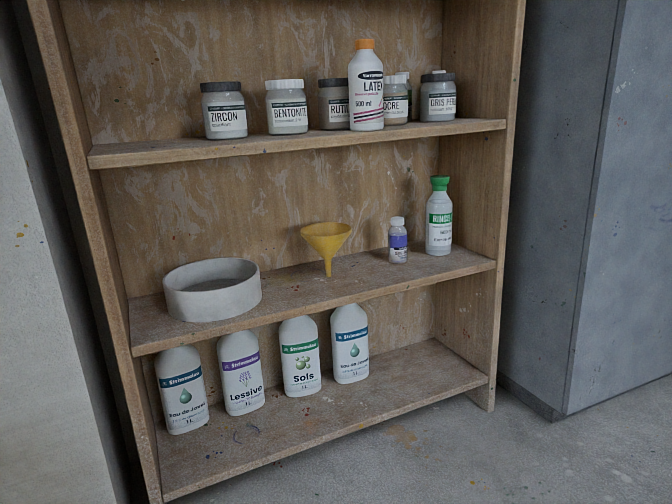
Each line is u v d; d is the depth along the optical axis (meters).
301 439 1.065
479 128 1.012
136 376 0.858
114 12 0.884
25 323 0.719
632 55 0.919
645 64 0.941
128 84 0.926
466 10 1.093
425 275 1.078
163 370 1.041
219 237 1.089
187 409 1.091
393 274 1.094
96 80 0.902
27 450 0.775
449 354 1.373
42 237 0.696
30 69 0.875
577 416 1.269
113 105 0.925
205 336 0.880
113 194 0.970
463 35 1.116
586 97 0.974
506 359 1.346
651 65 0.949
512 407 1.315
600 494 1.032
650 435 1.194
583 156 1.003
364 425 1.118
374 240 1.275
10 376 0.732
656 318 1.226
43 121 0.898
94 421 0.808
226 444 1.064
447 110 1.051
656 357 1.281
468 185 1.194
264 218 1.123
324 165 1.149
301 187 1.140
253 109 1.040
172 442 1.080
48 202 0.774
